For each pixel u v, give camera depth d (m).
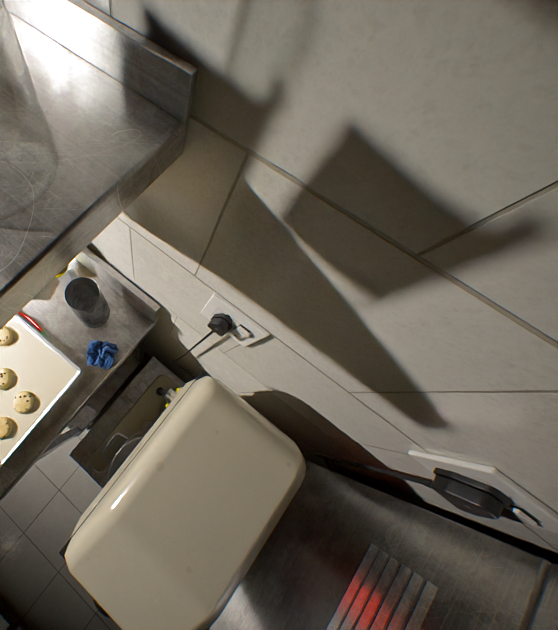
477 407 0.218
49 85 0.199
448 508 0.396
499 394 0.195
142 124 0.189
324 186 0.167
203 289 0.392
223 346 0.523
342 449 0.512
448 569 0.309
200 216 0.270
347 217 0.172
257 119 0.164
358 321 0.234
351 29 0.112
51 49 0.209
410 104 0.117
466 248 0.142
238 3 0.130
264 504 0.338
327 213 0.179
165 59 0.164
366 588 0.361
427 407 0.259
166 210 0.303
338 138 0.144
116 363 0.646
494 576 0.277
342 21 0.112
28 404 0.603
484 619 0.264
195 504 0.338
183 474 0.347
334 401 0.382
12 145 0.183
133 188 0.193
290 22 0.123
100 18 0.173
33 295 0.181
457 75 0.103
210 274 0.345
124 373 1.335
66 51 0.209
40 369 0.637
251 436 0.361
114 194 0.179
